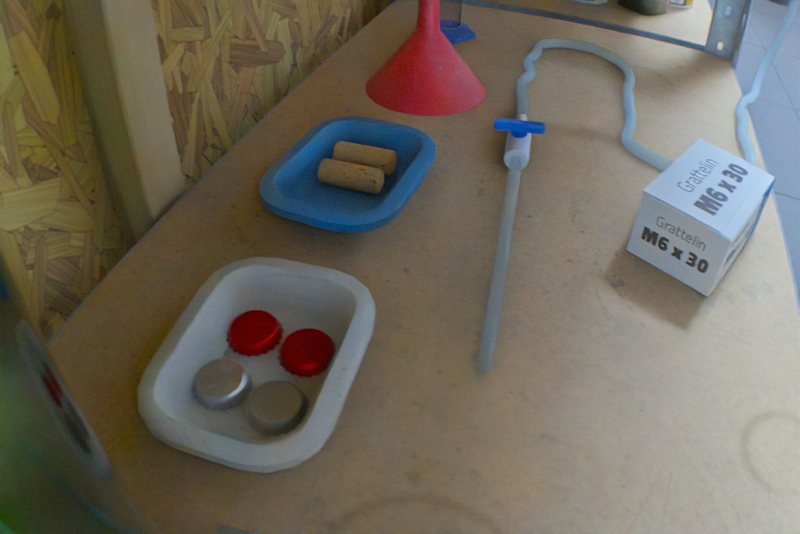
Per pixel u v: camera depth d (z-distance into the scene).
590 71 0.626
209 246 0.399
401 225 0.419
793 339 0.341
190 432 0.264
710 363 0.329
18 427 0.284
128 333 0.339
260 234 0.409
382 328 0.349
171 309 0.355
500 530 0.257
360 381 0.320
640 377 0.323
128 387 0.310
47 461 0.271
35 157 0.343
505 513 0.264
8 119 0.313
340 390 0.285
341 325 0.339
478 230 0.416
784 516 0.252
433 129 0.518
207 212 0.427
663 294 0.372
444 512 0.264
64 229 0.384
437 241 0.407
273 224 0.417
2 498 0.251
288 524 0.258
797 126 1.662
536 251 0.401
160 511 0.258
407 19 0.725
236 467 0.258
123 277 0.375
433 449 0.290
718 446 0.286
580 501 0.267
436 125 0.523
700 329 0.349
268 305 0.353
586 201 0.445
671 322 0.354
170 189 0.436
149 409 0.272
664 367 0.328
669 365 0.329
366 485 0.274
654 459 0.283
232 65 0.540
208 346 0.324
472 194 0.448
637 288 0.376
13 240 0.339
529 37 0.692
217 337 0.331
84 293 0.418
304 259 0.391
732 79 0.644
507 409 0.308
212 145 0.544
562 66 0.631
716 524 0.253
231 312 0.344
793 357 0.330
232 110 0.561
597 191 0.455
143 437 0.287
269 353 0.329
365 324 0.317
